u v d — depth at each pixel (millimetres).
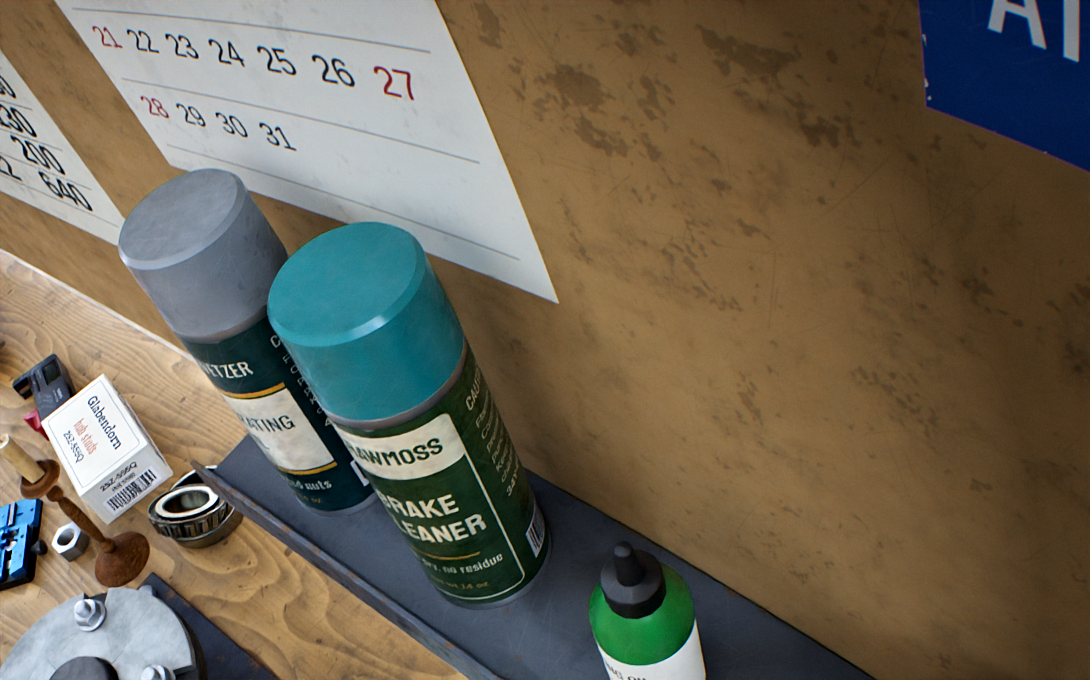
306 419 543
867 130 212
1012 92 167
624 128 285
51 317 1257
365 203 453
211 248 452
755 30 214
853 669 441
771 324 307
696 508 453
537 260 386
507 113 322
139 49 476
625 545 386
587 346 414
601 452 484
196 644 789
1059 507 253
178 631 789
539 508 530
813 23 198
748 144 250
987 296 221
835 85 209
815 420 329
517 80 303
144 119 551
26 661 841
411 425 423
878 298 257
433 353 403
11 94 675
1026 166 179
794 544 406
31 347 1243
